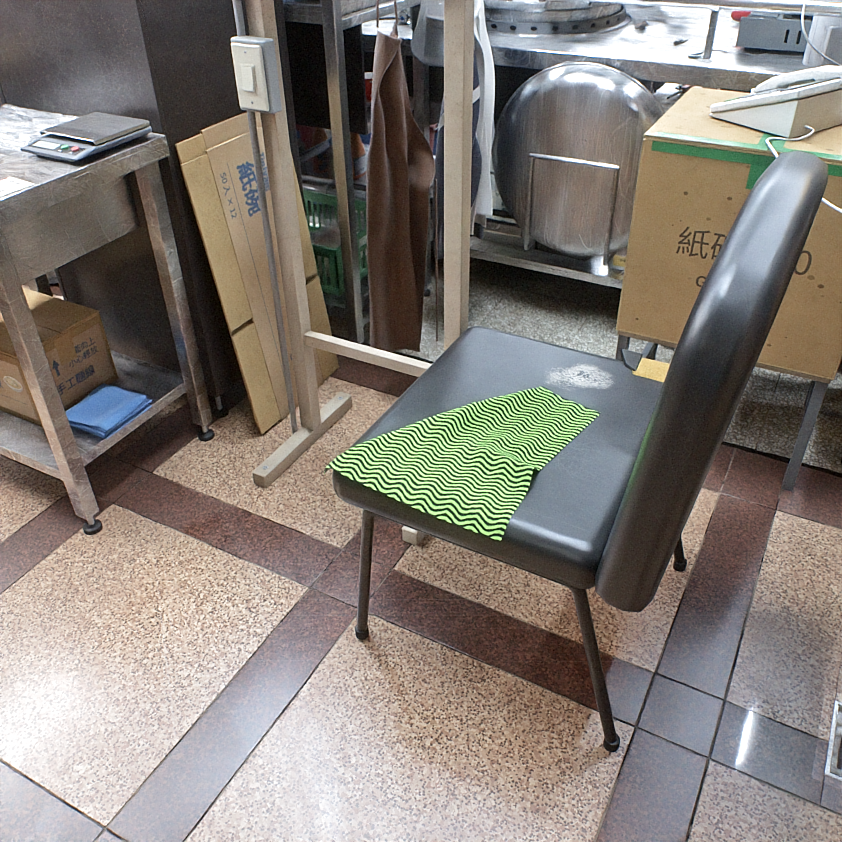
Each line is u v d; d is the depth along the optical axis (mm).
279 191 1735
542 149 2273
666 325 1870
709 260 1740
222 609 1681
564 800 1338
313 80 2230
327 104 2250
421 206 2064
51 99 1838
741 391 885
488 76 2121
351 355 1907
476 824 1308
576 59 2181
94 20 1653
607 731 1383
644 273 1828
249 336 2050
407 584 1728
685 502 981
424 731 1445
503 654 1577
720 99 1867
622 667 1548
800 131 1620
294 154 2149
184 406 2283
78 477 1774
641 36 2342
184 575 1760
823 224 1591
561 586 1717
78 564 1792
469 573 1751
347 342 1913
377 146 1910
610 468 1303
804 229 945
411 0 2206
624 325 1923
